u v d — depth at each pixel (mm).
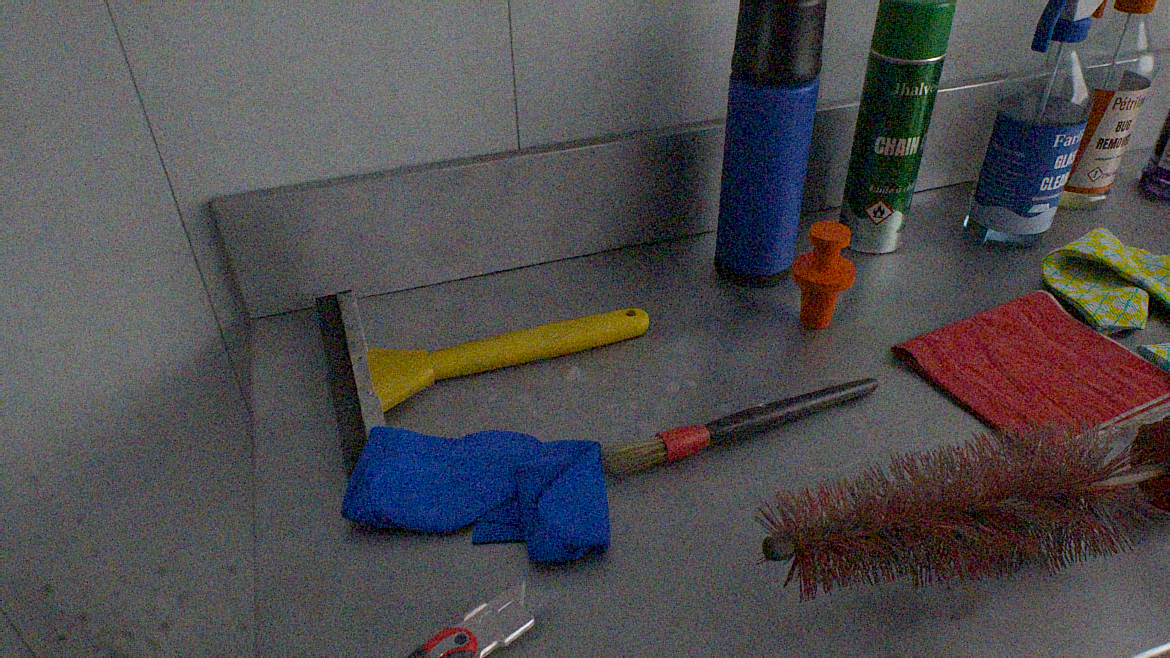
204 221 732
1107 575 525
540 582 532
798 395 672
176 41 646
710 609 512
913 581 478
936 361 689
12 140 649
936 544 493
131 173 690
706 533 560
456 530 568
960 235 871
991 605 510
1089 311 726
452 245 799
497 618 496
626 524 568
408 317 775
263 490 602
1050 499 512
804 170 744
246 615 1022
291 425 658
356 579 537
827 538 436
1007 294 781
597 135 806
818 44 676
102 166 680
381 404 653
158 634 993
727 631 500
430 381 682
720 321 757
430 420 659
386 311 784
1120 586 518
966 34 875
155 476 866
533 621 495
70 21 617
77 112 652
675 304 781
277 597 528
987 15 870
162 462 859
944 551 505
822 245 692
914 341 706
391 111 729
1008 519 491
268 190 725
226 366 820
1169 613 502
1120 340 720
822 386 680
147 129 675
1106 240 797
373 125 731
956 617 504
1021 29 894
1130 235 862
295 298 778
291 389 694
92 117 657
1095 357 691
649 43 770
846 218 844
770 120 699
